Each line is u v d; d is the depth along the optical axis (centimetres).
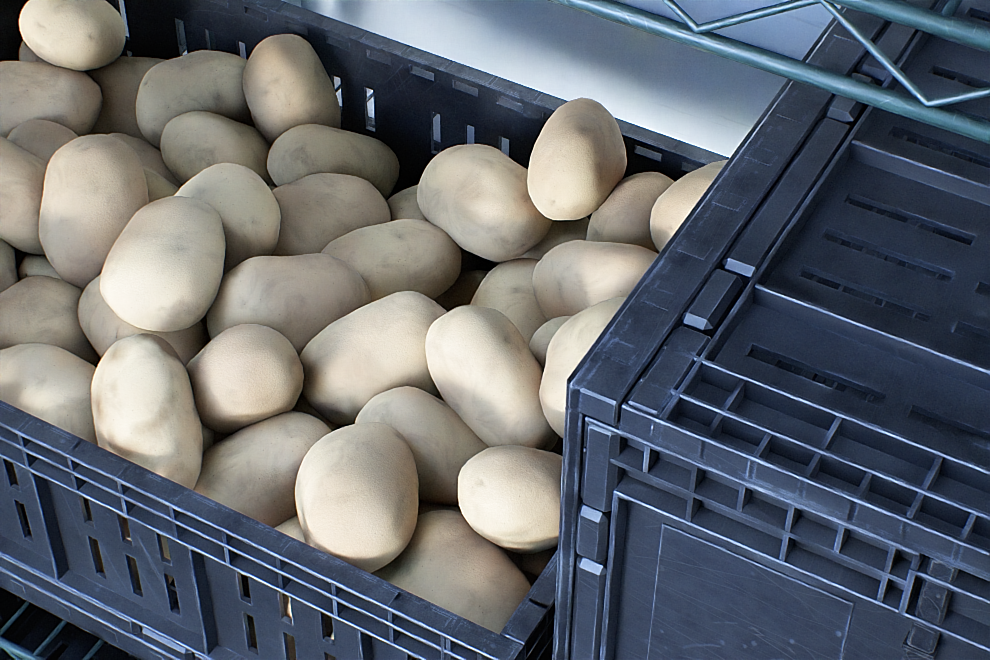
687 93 157.8
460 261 110.8
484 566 90.7
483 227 108.3
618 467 69.9
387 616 88.2
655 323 70.1
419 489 98.1
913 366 70.0
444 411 97.5
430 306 101.1
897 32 83.5
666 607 74.9
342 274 103.4
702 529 69.2
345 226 111.2
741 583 71.5
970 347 70.7
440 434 96.7
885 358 70.3
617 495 70.4
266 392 96.2
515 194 108.8
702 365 68.7
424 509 98.4
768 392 67.9
